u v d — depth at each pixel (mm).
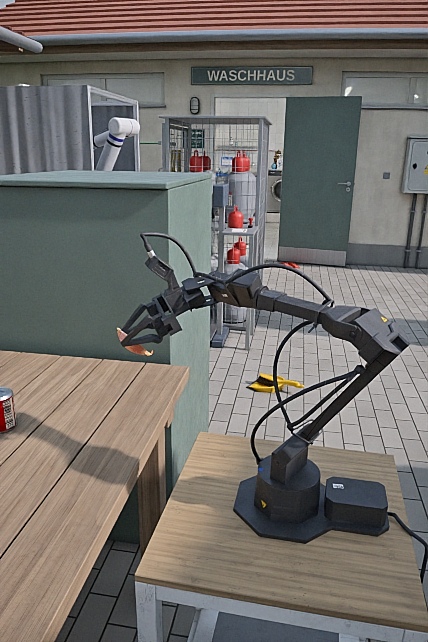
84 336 1612
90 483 987
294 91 6118
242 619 1275
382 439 2572
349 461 1161
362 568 857
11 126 3863
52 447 1104
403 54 5629
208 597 823
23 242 1543
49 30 6100
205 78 6219
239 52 5759
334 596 801
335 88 6032
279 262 6714
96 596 1630
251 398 2985
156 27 5895
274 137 10616
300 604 787
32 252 1549
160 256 1485
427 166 5975
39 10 7008
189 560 870
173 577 834
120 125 4005
